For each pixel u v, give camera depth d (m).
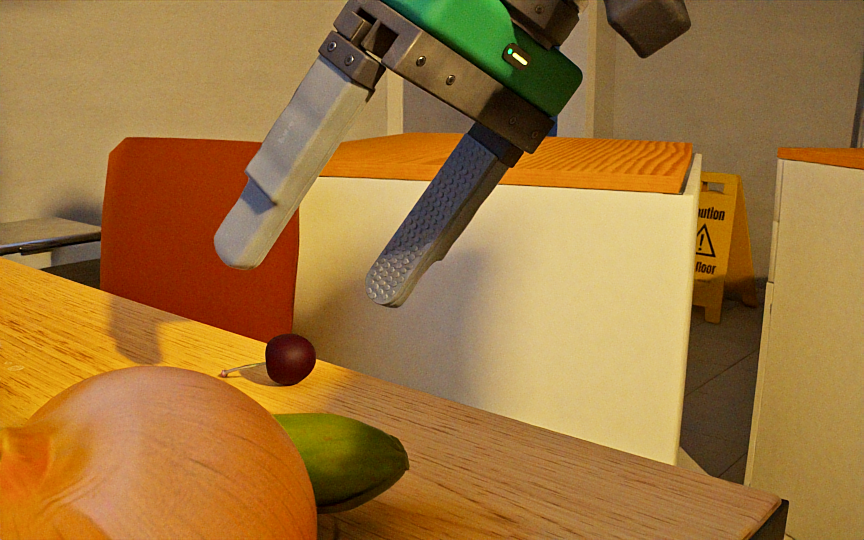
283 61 2.441
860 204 1.467
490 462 0.333
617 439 1.112
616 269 1.068
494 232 1.107
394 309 1.172
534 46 0.369
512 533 0.278
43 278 0.642
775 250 1.680
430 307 1.155
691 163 1.466
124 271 1.219
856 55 3.175
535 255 1.096
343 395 0.405
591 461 0.334
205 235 1.121
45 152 1.937
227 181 1.091
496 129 0.389
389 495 0.305
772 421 1.715
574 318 1.097
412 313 1.165
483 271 1.122
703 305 3.339
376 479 0.266
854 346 1.503
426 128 5.245
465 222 0.436
